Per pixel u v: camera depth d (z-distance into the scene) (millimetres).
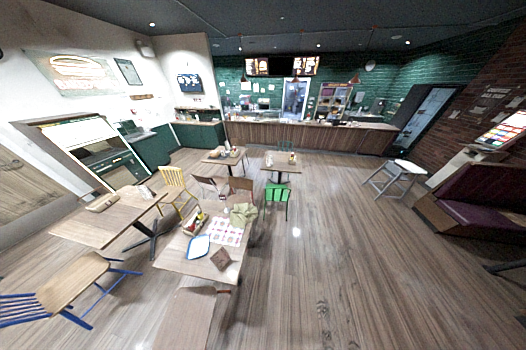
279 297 1282
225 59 4922
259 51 4281
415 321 1152
